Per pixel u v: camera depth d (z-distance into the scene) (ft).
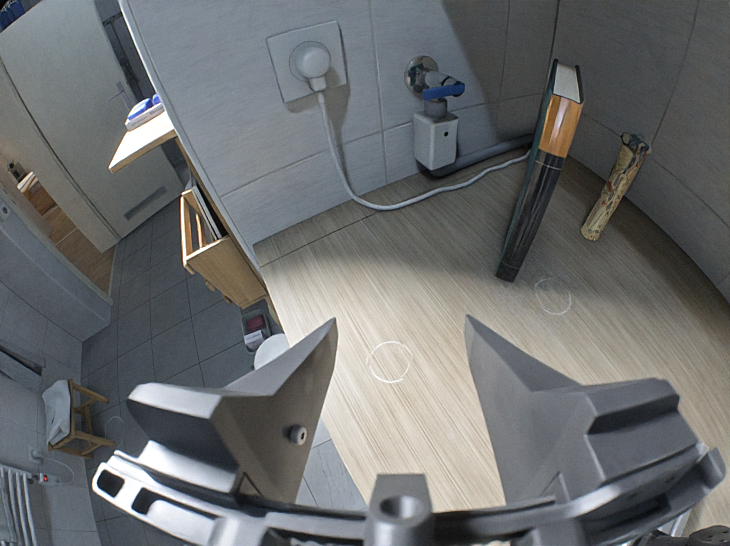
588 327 0.988
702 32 0.444
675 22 0.541
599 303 1.038
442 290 1.169
